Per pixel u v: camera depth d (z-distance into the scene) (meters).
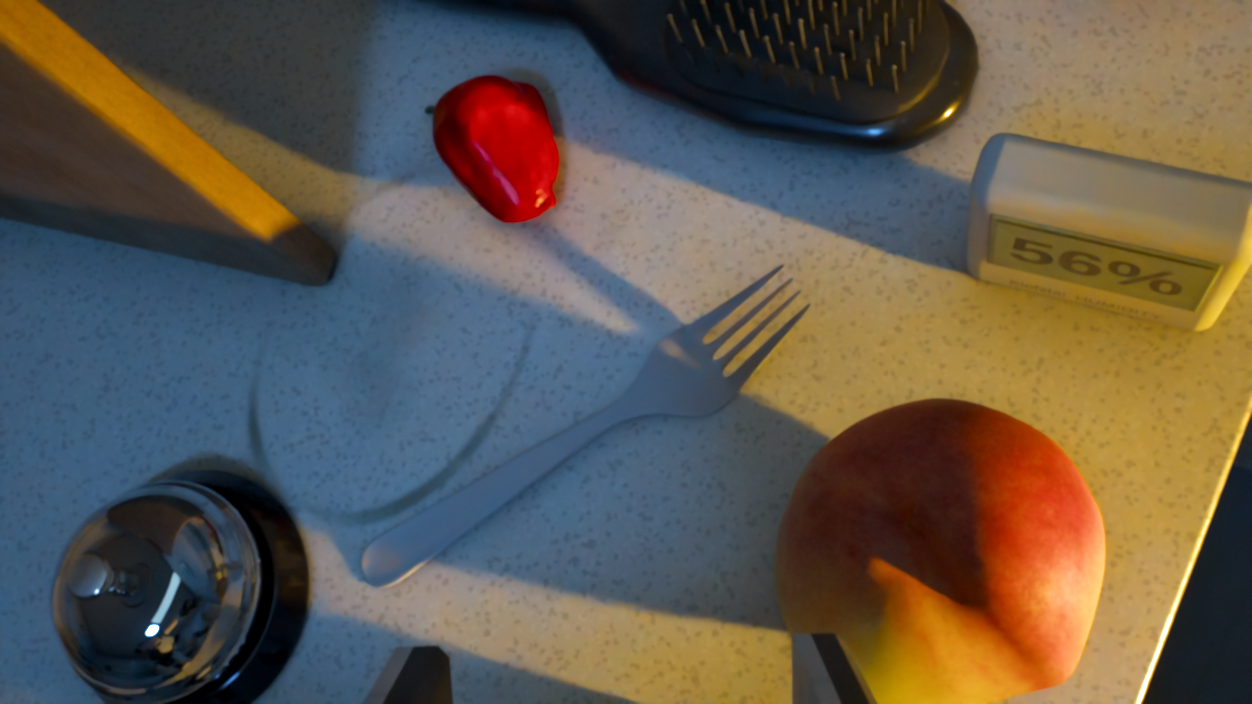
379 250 0.450
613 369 0.416
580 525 0.404
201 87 0.489
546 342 0.425
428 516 0.413
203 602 0.385
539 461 0.405
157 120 0.346
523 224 0.440
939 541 0.306
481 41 0.466
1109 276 0.353
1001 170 0.337
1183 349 0.377
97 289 0.472
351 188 0.460
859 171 0.417
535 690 0.391
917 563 0.308
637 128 0.441
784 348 0.405
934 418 0.322
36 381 0.466
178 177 0.363
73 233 0.478
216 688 0.403
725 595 0.387
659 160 0.435
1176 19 0.408
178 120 0.355
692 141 0.434
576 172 0.441
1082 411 0.379
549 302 0.429
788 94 0.407
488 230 0.442
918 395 0.391
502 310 0.432
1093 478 0.372
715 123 0.424
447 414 0.425
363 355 0.439
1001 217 0.342
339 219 0.457
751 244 0.418
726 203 0.425
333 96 0.474
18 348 0.473
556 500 0.408
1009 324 0.391
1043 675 0.313
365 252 0.451
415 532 0.413
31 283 0.480
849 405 0.395
